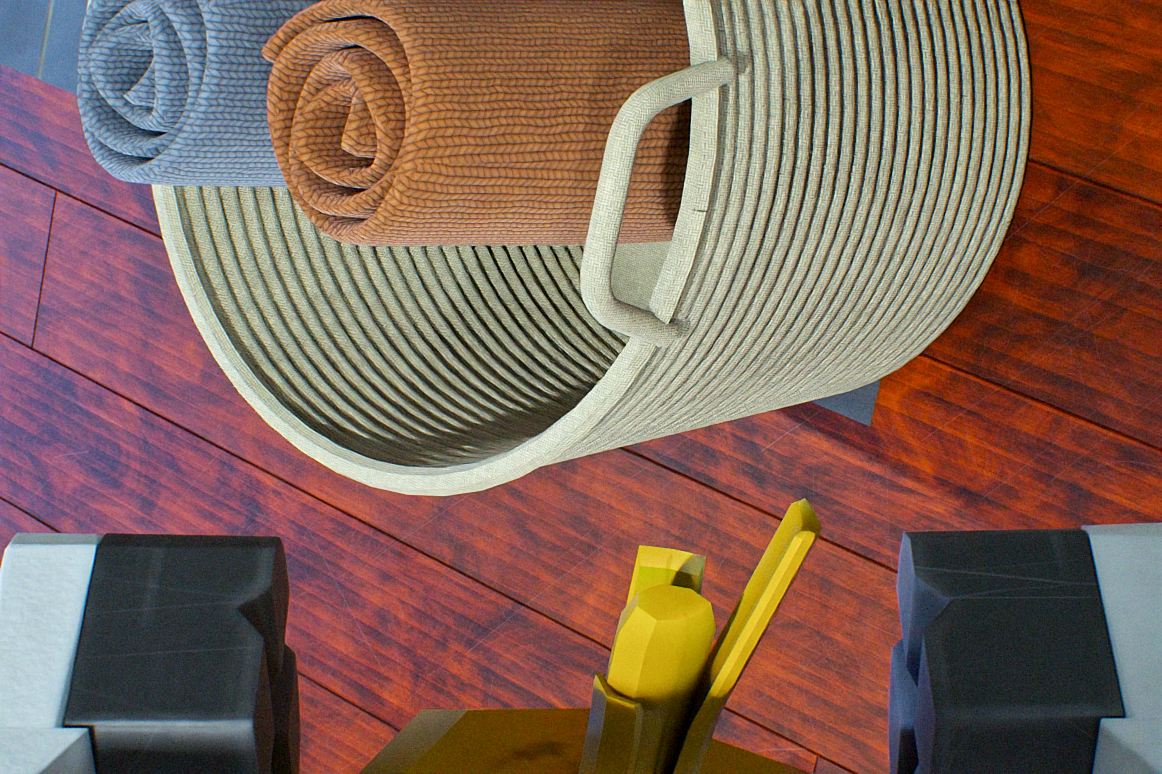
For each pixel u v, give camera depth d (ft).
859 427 4.633
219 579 0.484
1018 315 4.417
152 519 5.822
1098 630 0.471
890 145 4.044
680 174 3.925
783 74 3.826
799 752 4.757
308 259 4.545
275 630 0.490
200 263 4.391
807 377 4.296
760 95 3.772
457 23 3.655
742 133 3.749
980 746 0.458
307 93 3.720
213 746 0.457
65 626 0.473
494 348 4.639
